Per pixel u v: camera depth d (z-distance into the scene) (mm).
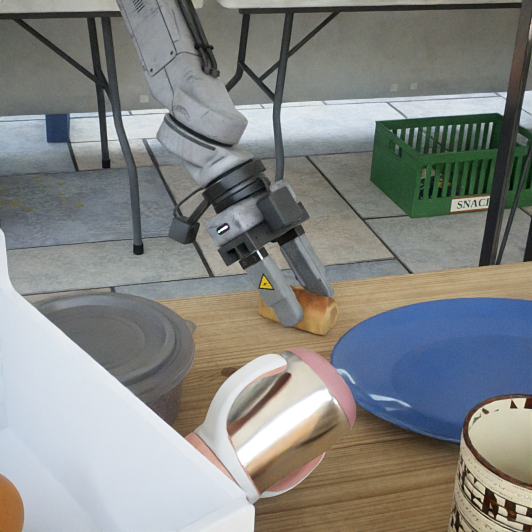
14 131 3607
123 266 2667
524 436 625
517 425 621
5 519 443
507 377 894
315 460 747
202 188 983
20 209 2978
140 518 450
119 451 448
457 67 3822
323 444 695
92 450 474
